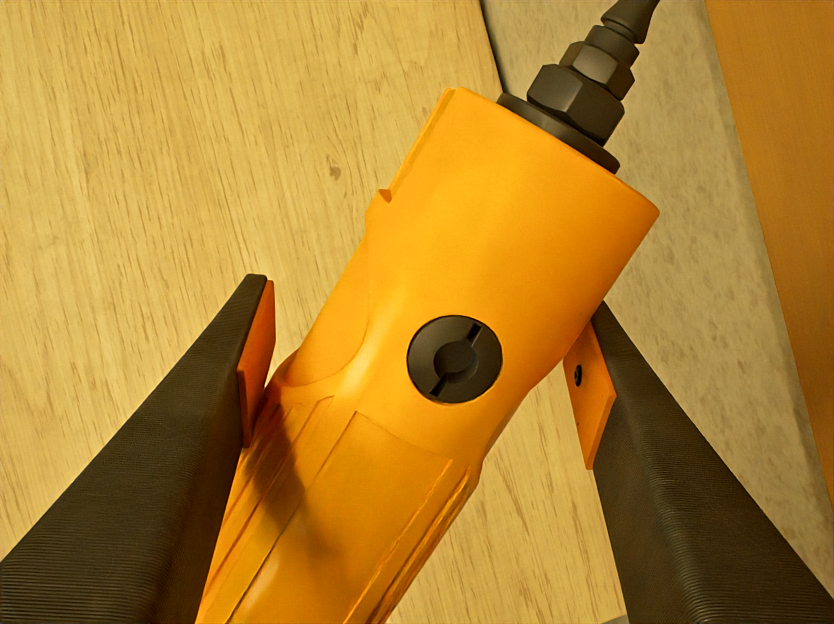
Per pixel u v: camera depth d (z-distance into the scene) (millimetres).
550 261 98
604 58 105
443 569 423
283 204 408
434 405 103
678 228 291
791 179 194
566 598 435
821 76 174
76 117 390
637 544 94
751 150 207
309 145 410
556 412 433
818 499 251
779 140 195
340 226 413
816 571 264
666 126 279
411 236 101
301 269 409
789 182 195
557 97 106
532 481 431
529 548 431
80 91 391
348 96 413
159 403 95
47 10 388
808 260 196
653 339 339
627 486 99
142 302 396
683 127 268
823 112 177
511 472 429
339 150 413
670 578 83
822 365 203
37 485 388
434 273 100
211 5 401
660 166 291
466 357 106
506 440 429
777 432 263
